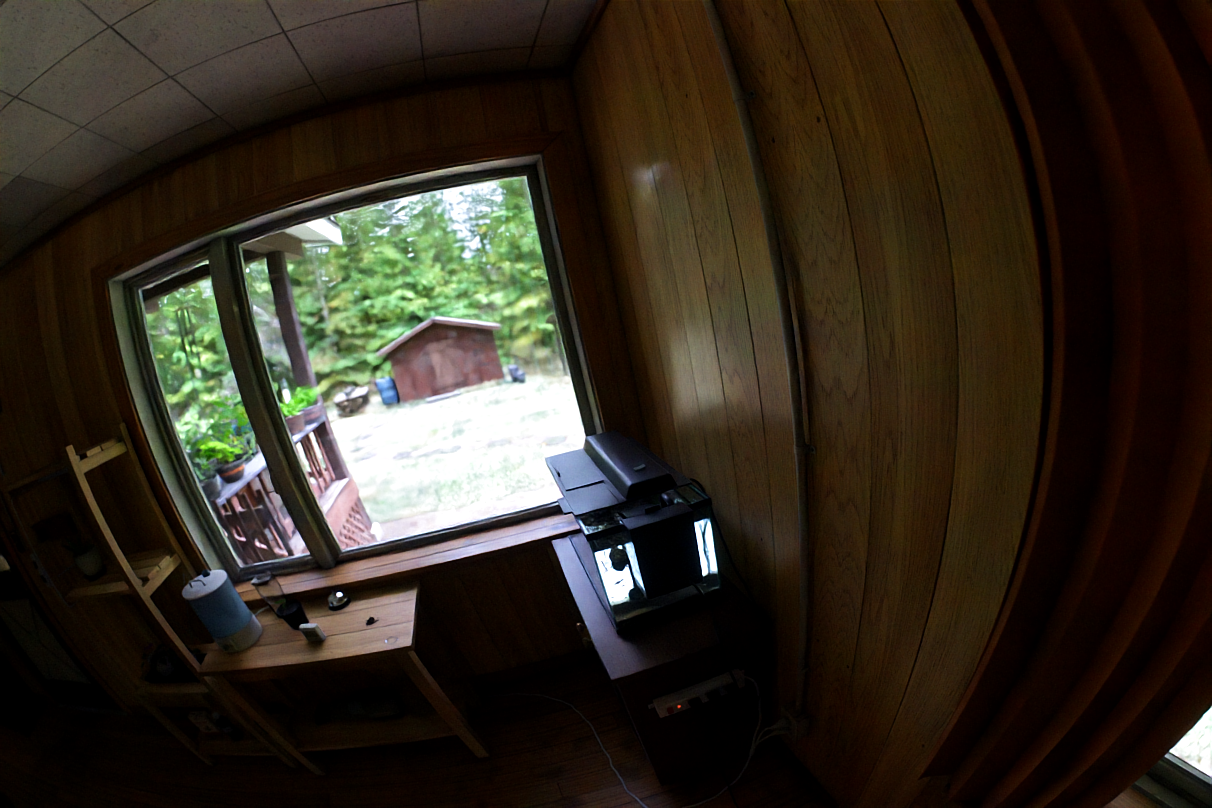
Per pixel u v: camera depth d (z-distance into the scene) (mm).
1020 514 369
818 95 442
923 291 428
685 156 782
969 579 445
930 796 498
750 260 717
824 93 432
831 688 802
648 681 883
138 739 906
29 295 690
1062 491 249
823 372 635
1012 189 286
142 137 627
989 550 413
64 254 739
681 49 642
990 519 409
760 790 996
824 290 579
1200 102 67
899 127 366
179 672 976
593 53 978
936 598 502
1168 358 158
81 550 808
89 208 735
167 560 1004
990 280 346
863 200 458
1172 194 122
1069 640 236
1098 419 224
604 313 1433
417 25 743
